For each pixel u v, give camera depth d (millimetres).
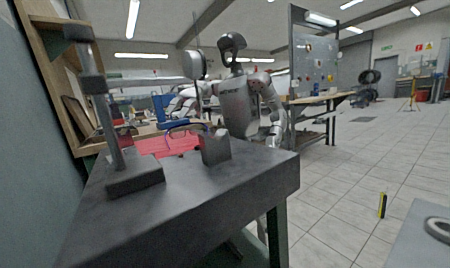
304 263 1005
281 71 2535
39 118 550
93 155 772
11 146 377
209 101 4346
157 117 958
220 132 366
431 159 2019
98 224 213
